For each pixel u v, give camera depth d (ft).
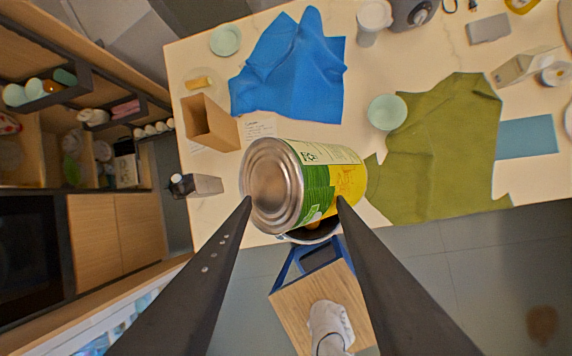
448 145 2.353
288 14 2.747
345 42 2.592
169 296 0.269
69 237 3.793
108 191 4.820
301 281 2.964
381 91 2.508
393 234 5.210
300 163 0.420
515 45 2.284
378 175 2.469
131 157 5.904
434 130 2.384
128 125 5.246
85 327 2.316
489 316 4.791
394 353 0.215
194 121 2.239
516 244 4.755
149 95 4.482
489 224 4.862
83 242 3.992
